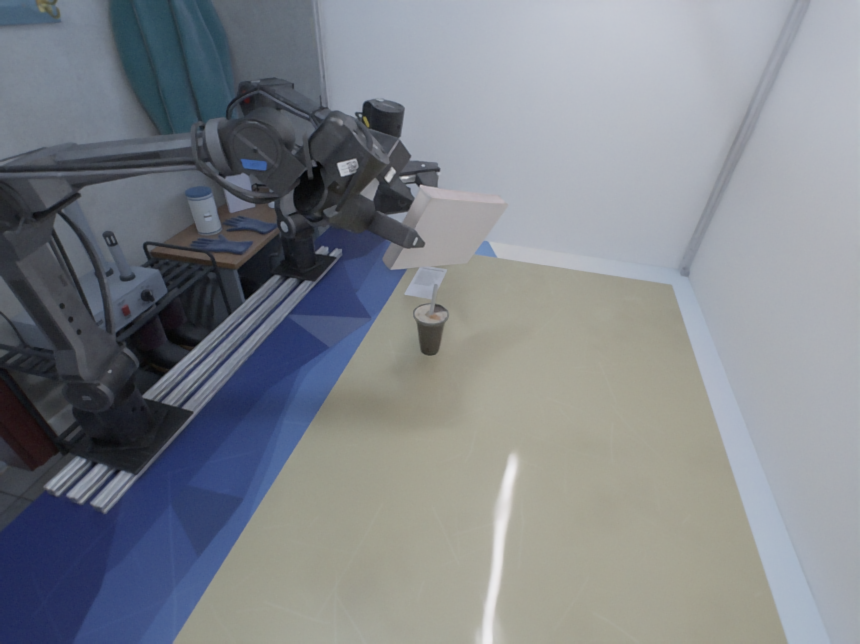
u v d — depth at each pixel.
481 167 1.210
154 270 1.499
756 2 0.866
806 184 0.731
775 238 0.794
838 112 0.684
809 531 0.579
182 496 0.648
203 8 1.717
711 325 0.986
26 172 0.419
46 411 1.511
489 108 1.117
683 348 0.940
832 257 0.635
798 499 0.611
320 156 0.437
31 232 0.489
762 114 0.935
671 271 1.205
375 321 1.000
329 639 0.508
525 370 0.877
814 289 0.661
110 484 0.640
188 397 0.806
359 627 0.518
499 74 1.066
